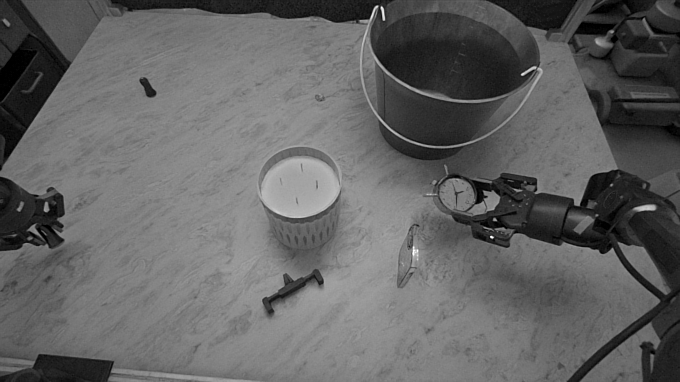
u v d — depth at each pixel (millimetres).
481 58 789
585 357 606
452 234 720
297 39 1027
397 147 811
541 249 705
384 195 765
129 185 771
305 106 894
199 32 1039
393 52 804
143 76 943
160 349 605
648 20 1701
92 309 637
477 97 828
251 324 628
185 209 742
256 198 758
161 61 974
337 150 825
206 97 906
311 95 914
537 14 1033
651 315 282
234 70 958
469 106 607
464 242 711
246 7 1068
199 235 713
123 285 660
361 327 627
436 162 811
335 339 617
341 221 732
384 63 798
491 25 740
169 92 914
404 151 806
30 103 1563
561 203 509
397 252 699
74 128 850
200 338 615
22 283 659
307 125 862
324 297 653
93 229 717
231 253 694
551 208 511
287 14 1064
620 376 591
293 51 1000
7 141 1656
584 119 883
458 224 732
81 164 797
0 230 515
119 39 1020
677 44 1937
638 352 610
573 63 988
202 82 934
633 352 610
